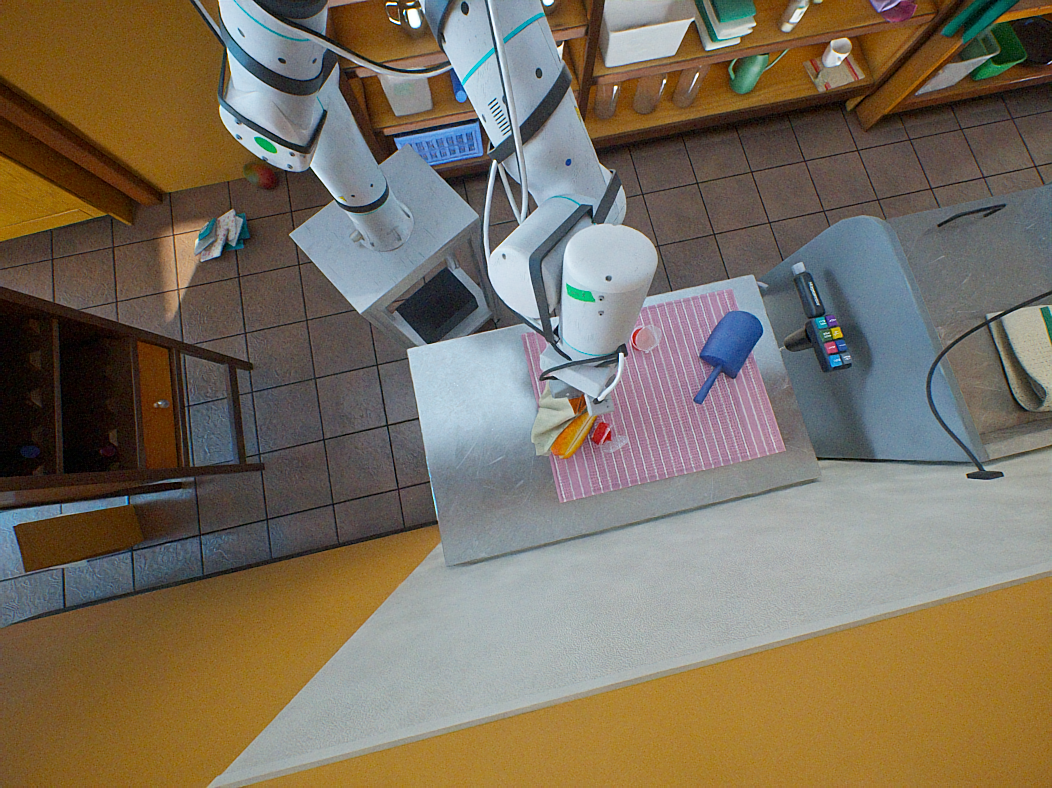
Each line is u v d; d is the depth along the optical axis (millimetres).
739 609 370
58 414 922
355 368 1619
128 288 1668
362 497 1537
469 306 1438
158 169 1620
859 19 1411
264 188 1714
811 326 780
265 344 1632
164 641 720
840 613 328
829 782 195
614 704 285
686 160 1786
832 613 330
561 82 344
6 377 930
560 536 752
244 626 698
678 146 1798
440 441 779
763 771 209
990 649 256
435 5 303
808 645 301
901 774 191
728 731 239
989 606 298
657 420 786
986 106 1845
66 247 1696
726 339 777
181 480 1541
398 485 1546
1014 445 631
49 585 1475
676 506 762
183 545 1502
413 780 258
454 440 780
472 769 255
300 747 315
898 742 208
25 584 1475
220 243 1620
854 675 261
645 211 1744
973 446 631
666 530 681
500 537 751
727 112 1656
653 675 303
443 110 1384
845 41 1634
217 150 1596
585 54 1258
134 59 1230
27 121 1286
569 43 1415
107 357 1108
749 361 807
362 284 889
